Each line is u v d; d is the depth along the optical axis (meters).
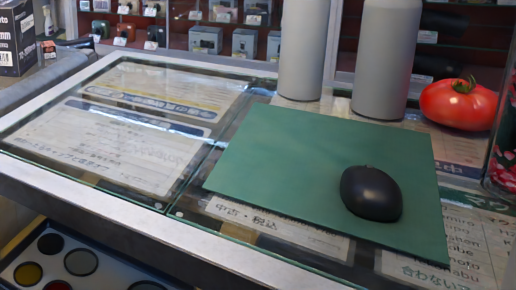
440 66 1.715
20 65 1.044
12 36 1.016
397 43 0.665
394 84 0.683
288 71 0.794
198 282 0.480
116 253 0.803
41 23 3.278
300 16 0.754
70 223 0.588
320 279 0.430
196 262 0.474
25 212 0.906
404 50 0.666
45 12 3.042
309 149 0.636
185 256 0.482
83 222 0.571
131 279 0.755
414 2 0.648
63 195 0.593
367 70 0.702
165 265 0.503
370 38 0.688
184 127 0.745
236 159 0.627
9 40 1.023
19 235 0.890
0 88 1.472
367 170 0.522
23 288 0.756
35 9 3.203
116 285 0.745
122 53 1.143
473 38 1.852
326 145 0.642
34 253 0.832
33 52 1.117
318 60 0.768
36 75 1.043
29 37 1.090
